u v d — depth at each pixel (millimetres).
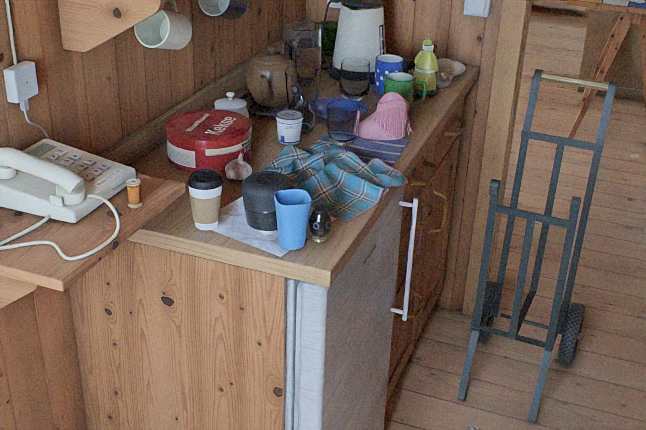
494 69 2586
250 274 1588
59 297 1756
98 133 1775
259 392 1710
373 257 1861
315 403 1693
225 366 1713
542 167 4159
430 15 2602
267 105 2188
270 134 2073
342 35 2400
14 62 1479
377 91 2352
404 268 2316
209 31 2150
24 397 1708
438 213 2644
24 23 1491
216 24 2177
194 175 1605
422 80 2335
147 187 1523
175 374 1776
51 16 1556
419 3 2598
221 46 2228
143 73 1894
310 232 1642
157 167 1884
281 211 1532
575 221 2265
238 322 1650
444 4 2571
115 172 1502
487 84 2631
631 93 5054
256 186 1605
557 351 2829
